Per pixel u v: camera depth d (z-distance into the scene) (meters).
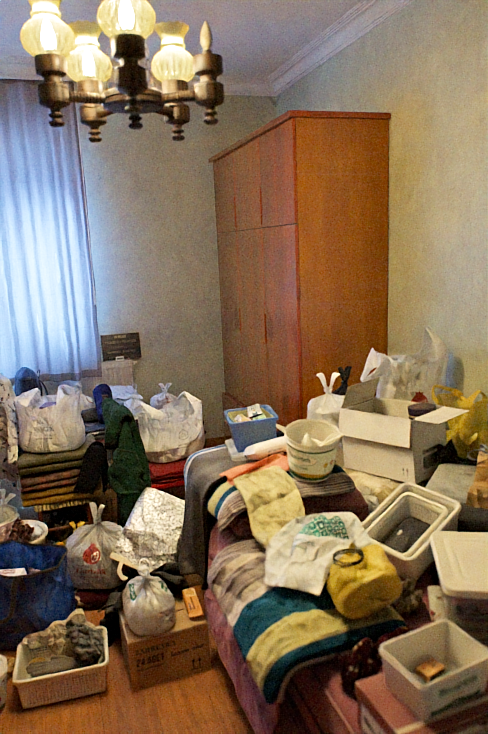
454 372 2.837
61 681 2.164
